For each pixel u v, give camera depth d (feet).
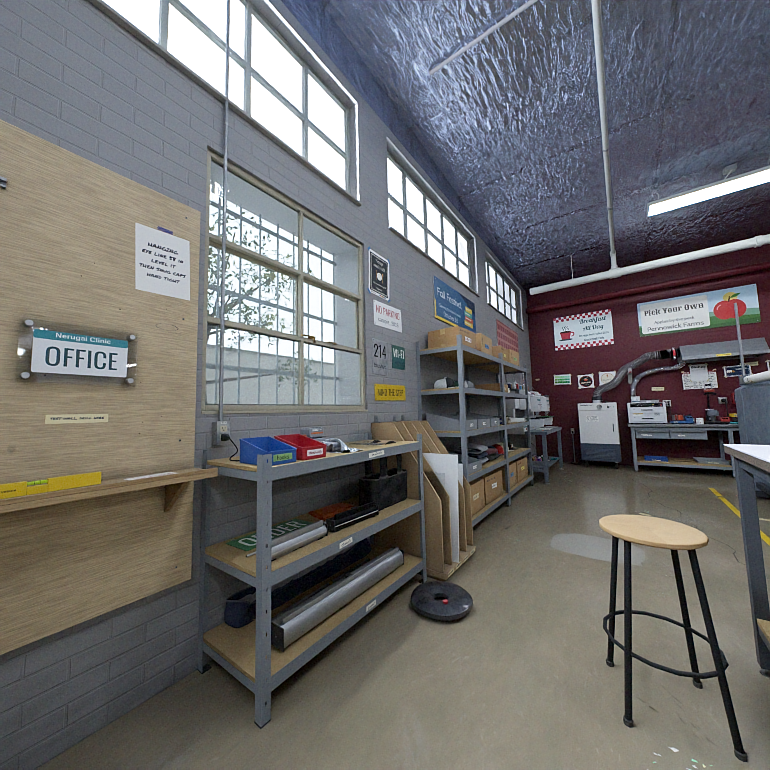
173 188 4.779
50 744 3.416
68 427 3.606
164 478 3.747
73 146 3.904
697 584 3.576
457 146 11.781
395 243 9.652
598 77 8.892
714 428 15.998
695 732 3.531
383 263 9.041
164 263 4.498
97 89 4.132
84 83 4.031
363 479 6.301
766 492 11.169
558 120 10.751
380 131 9.421
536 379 23.006
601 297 20.527
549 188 13.765
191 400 4.656
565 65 9.133
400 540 7.418
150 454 4.209
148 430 4.210
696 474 16.661
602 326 20.849
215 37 5.807
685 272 18.684
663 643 4.866
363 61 9.089
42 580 3.368
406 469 7.429
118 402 3.980
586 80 9.516
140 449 4.127
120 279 4.083
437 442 8.812
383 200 9.292
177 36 5.364
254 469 4.069
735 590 6.203
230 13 6.188
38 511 3.380
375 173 9.061
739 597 5.976
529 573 7.038
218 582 4.899
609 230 15.680
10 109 3.506
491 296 18.211
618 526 4.091
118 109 4.298
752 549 4.343
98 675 3.753
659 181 13.310
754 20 8.089
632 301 20.047
